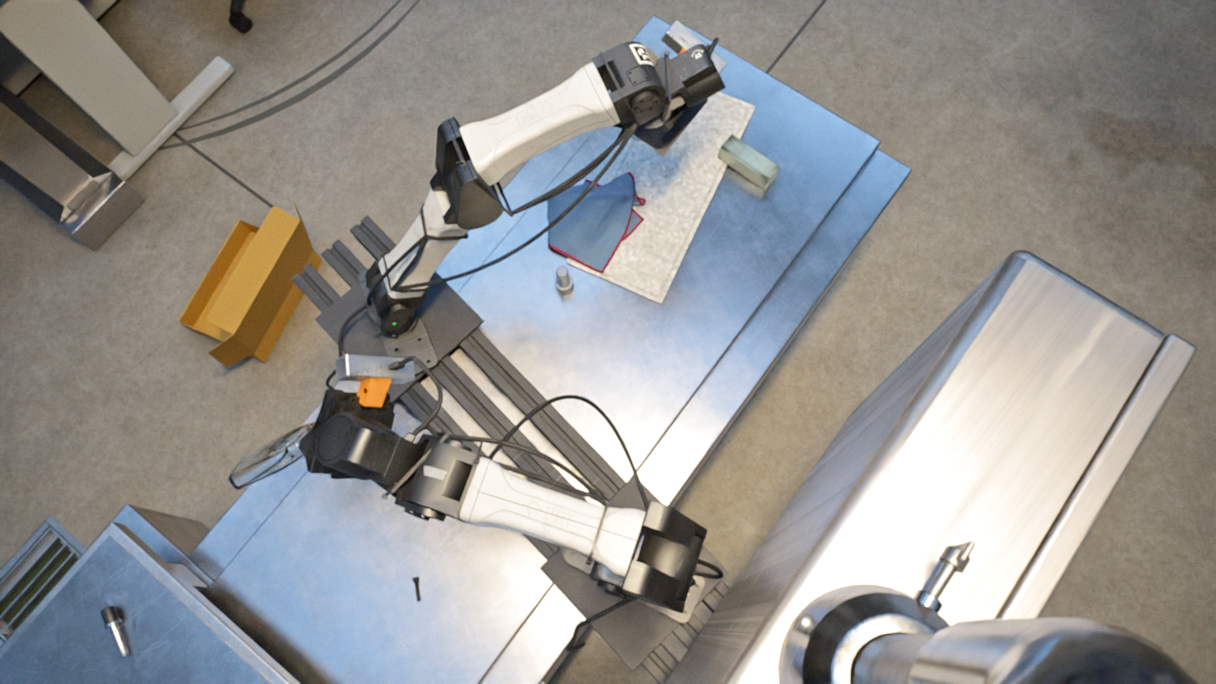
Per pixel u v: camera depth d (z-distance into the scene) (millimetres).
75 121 2668
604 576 1141
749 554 2186
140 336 2441
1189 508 2170
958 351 588
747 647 542
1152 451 2217
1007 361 583
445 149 1089
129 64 2369
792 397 2303
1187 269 2360
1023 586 540
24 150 2201
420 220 1206
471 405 1406
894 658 402
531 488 904
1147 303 2336
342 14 2743
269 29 2738
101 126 2417
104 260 2519
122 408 2379
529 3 2723
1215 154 2459
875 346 2334
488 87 2636
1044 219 2423
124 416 2372
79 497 2309
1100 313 590
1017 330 589
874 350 2331
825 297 2383
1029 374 580
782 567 644
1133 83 2540
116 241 2536
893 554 549
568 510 891
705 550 1315
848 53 2614
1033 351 585
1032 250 2397
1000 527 551
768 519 2210
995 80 2564
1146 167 2457
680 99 1113
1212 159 2455
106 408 2381
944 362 588
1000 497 557
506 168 1097
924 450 568
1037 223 2420
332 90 2659
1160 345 587
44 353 2439
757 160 1521
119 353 2429
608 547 877
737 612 739
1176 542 2147
